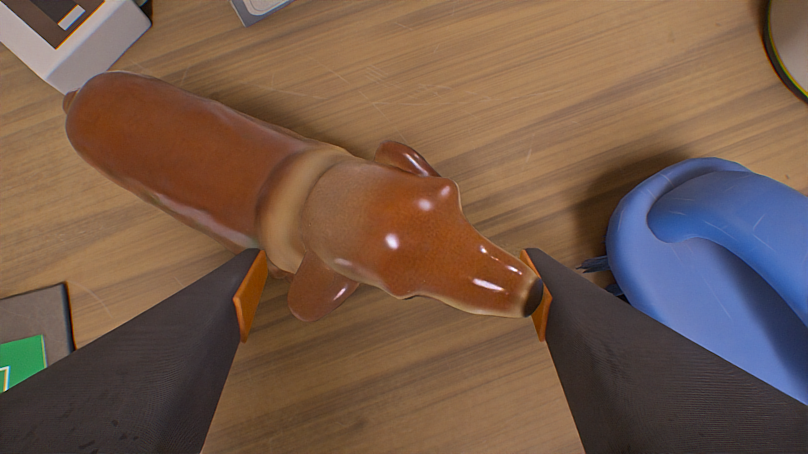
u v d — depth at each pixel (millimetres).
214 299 108
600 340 95
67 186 234
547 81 236
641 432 74
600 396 85
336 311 218
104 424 73
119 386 81
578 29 241
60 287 221
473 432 207
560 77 237
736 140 228
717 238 148
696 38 238
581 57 238
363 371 213
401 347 214
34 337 215
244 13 237
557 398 208
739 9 241
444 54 241
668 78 235
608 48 239
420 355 213
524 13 244
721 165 178
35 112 242
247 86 241
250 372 214
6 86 245
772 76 233
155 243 227
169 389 82
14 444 69
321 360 214
